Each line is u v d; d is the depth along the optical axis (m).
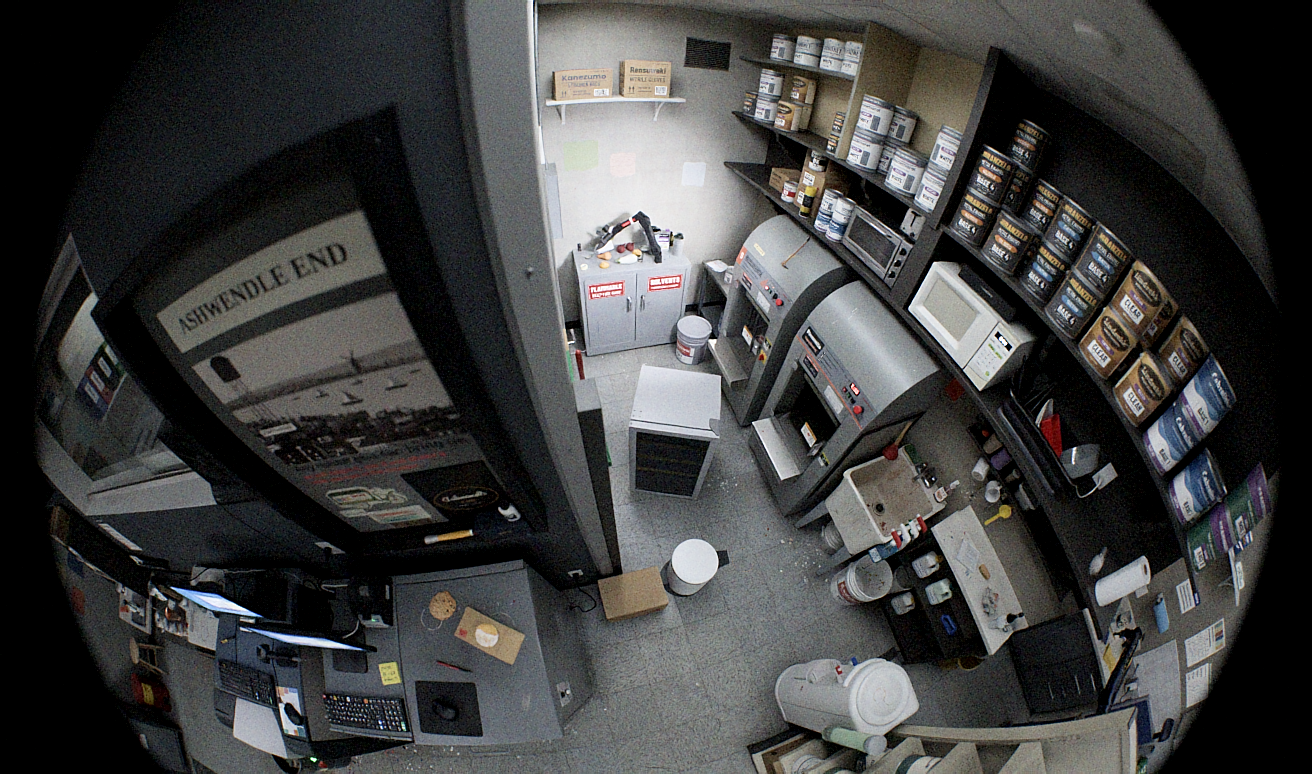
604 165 2.484
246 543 0.774
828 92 1.811
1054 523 0.793
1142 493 0.559
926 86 1.157
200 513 0.566
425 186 0.342
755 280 2.296
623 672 1.802
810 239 2.050
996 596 1.245
